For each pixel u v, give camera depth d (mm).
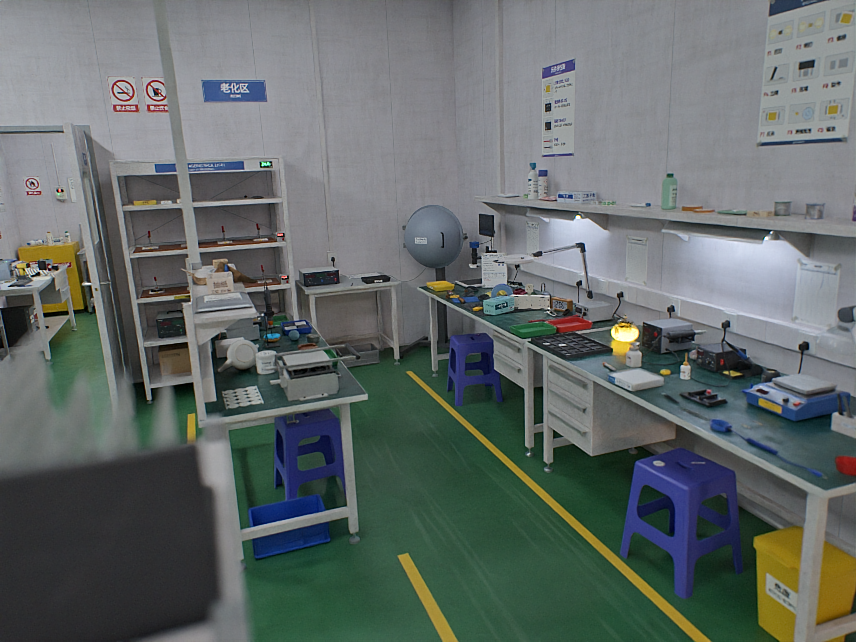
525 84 4723
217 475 796
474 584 2704
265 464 3881
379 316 6054
